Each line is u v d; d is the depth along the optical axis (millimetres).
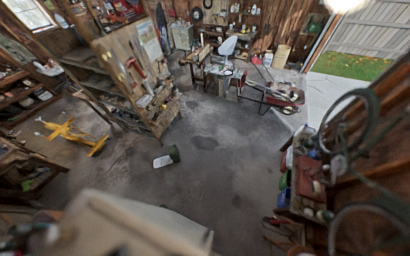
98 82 1825
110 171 2351
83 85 1908
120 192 2143
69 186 2208
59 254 534
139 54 1556
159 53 1822
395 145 1128
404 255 640
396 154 1101
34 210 1907
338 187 1546
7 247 1030
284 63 4138
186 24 4400
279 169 2335
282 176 2110
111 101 2102
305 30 3617
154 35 1662
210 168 2361
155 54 1763
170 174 2306
